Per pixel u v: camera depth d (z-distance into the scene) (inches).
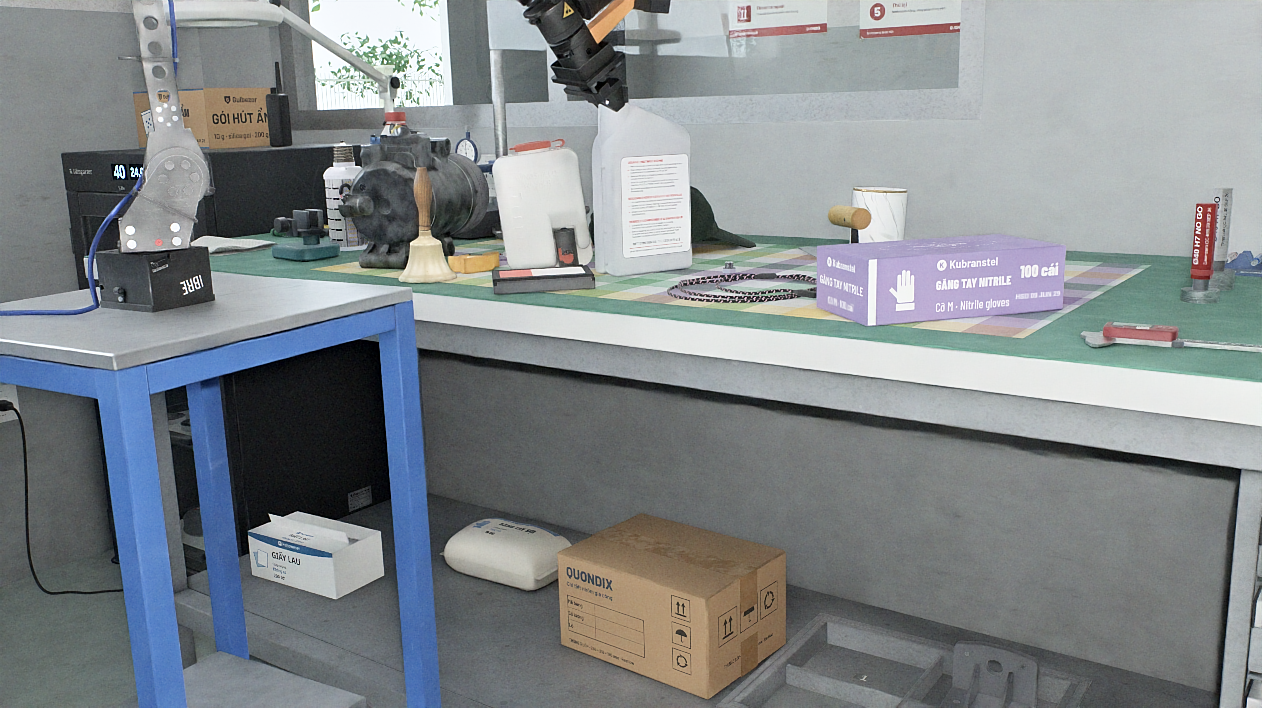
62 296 56.09
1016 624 75.18
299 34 110.15
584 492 96.22
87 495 111.86
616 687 68.82
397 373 55.67
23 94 102.96
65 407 109.13
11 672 89.23
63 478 109.70
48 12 104.00
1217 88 62.27
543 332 54.71
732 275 59.55
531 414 98.22
